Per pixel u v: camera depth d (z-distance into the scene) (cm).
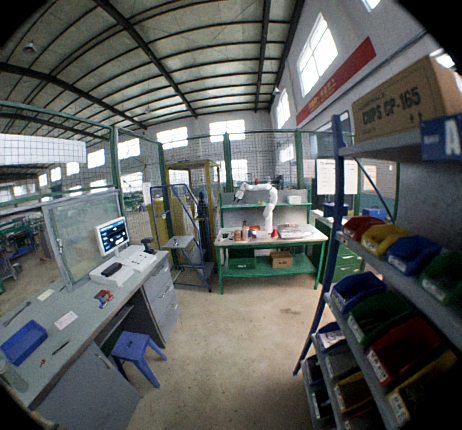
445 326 9.4
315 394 56.6
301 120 695.5
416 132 19.0
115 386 59.6
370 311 50.0
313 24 298.5
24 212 59.7
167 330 144.5
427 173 36.4
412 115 20.8
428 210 37.8
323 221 221.5
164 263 158.7
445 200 28.2
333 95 377.0
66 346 45.3
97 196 125.2
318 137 618.3
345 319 53.4
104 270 106.9
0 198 43.6
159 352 116.3
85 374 45.1
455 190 22.8
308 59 456.5
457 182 21.5
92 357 54.4
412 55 78.0
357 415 24.5
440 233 31.0
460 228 21.0
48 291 82.6
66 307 72.0
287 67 663.1
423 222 40.9
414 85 16.1
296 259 244.2
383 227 46.4
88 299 84.4
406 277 25.8
